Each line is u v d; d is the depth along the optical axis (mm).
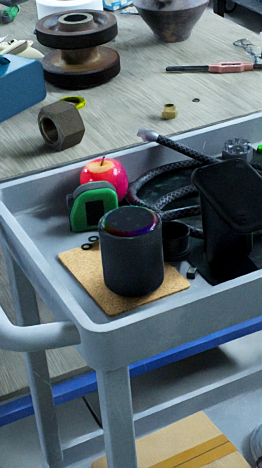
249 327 1889
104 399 979
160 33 1831
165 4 1751
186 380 2008
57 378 1760
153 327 941
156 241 1002
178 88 1611
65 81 1631
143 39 1877
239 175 1026
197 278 1078
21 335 922
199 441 1501
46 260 1140
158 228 997
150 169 1330
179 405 1683
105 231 996
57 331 935
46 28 1614
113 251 997
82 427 1896
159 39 1851
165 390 1982
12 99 1524
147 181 1309
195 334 980
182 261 1115
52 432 1519
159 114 1509
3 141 1452
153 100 1568
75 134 1385
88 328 916
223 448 1482
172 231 1135
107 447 1044
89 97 1602
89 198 1165
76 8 1782
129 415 1005
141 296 1045
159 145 1313
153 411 1659
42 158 1384
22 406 1708
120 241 983
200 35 1873
